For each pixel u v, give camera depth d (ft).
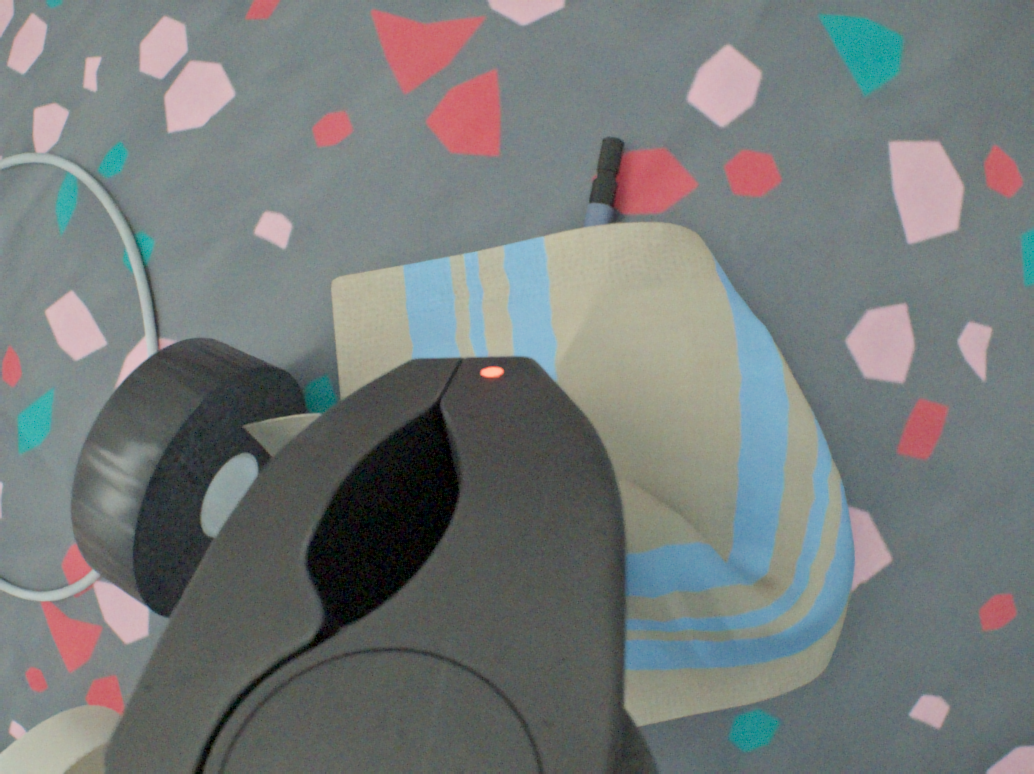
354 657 0.237
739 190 0.650
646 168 0.665
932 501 0.617
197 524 0.545
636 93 0.666
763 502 0.620
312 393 0.722
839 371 0.634
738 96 0.649
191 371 0.515
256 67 0.738
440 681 0.227
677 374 0.613
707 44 0.654
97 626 0.779
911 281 0.621
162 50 0.764
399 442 0.373
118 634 0.772
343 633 0.247
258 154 0.735
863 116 0.627
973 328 0.610
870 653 0.626
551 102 0.680
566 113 0.678
